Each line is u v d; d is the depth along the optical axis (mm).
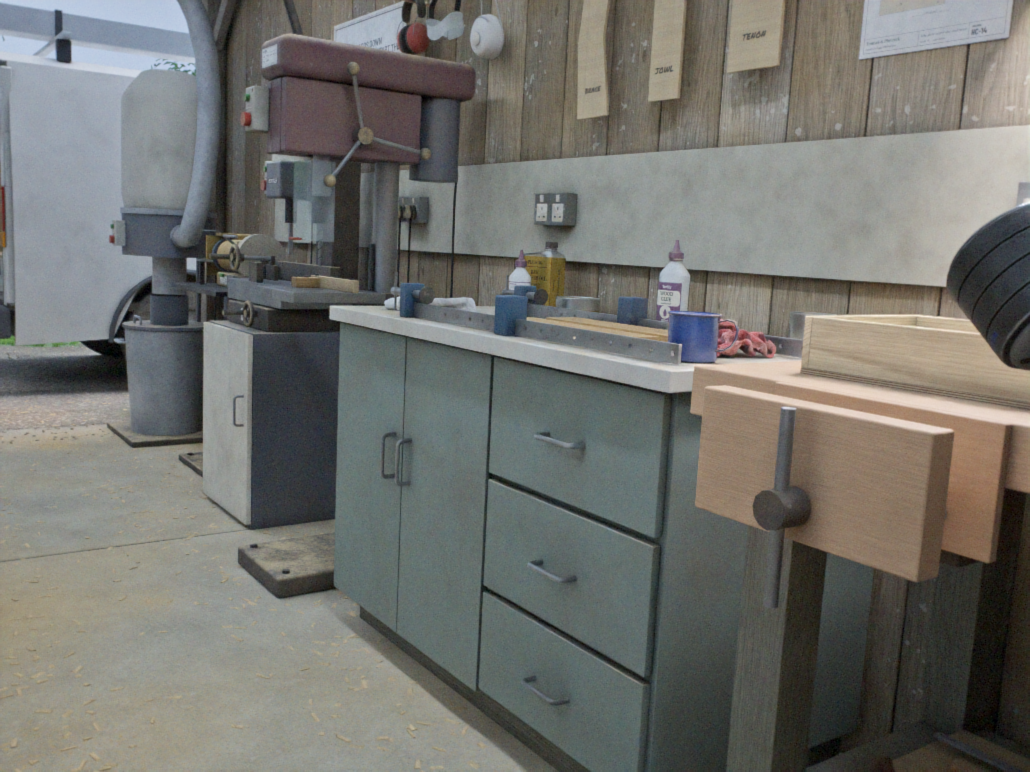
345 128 2713
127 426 4782
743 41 2082
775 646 1334
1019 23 1654
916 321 1485
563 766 1873
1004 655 1729
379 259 2889
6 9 5550
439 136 2891
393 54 2742
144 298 5920
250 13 4642
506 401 1861
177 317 4650
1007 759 1547
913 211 1809
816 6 1992
